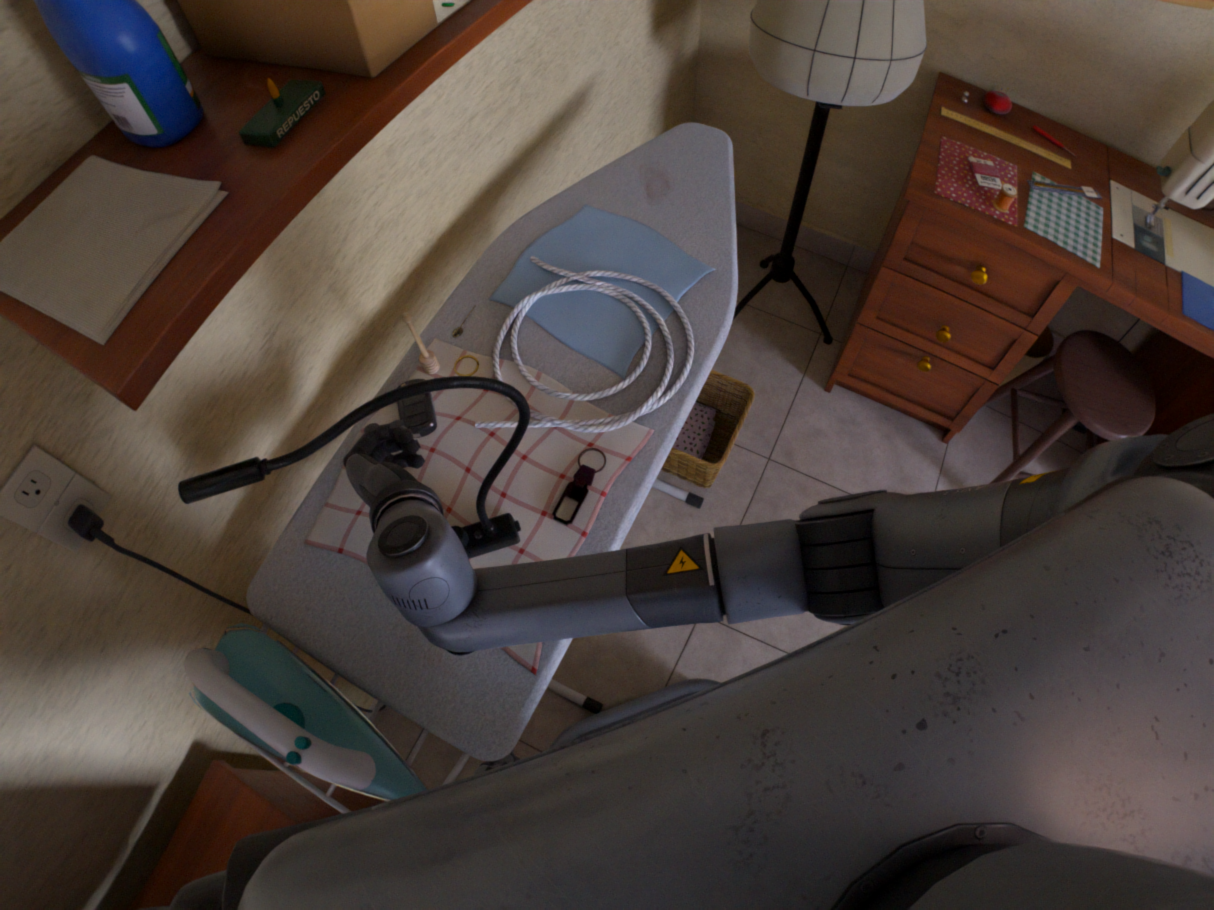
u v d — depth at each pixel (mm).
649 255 888
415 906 104
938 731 114
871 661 129
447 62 421
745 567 481
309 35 379
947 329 1343
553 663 662
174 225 336
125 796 693
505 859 109
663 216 922
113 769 661
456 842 113
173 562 681
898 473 1673
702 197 938
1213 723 109
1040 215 1069
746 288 1946
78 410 493
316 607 686
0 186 361
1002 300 1211
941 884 82
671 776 118
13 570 471
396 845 115
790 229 1577
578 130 1192
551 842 111
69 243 339
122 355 301
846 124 1566
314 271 732
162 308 313
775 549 479
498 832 114
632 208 930
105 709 627
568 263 884
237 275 341
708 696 140
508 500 737
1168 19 963
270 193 348
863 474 1675
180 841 731
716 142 996
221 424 685
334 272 766
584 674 1476
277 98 364
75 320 308
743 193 1945
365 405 441
